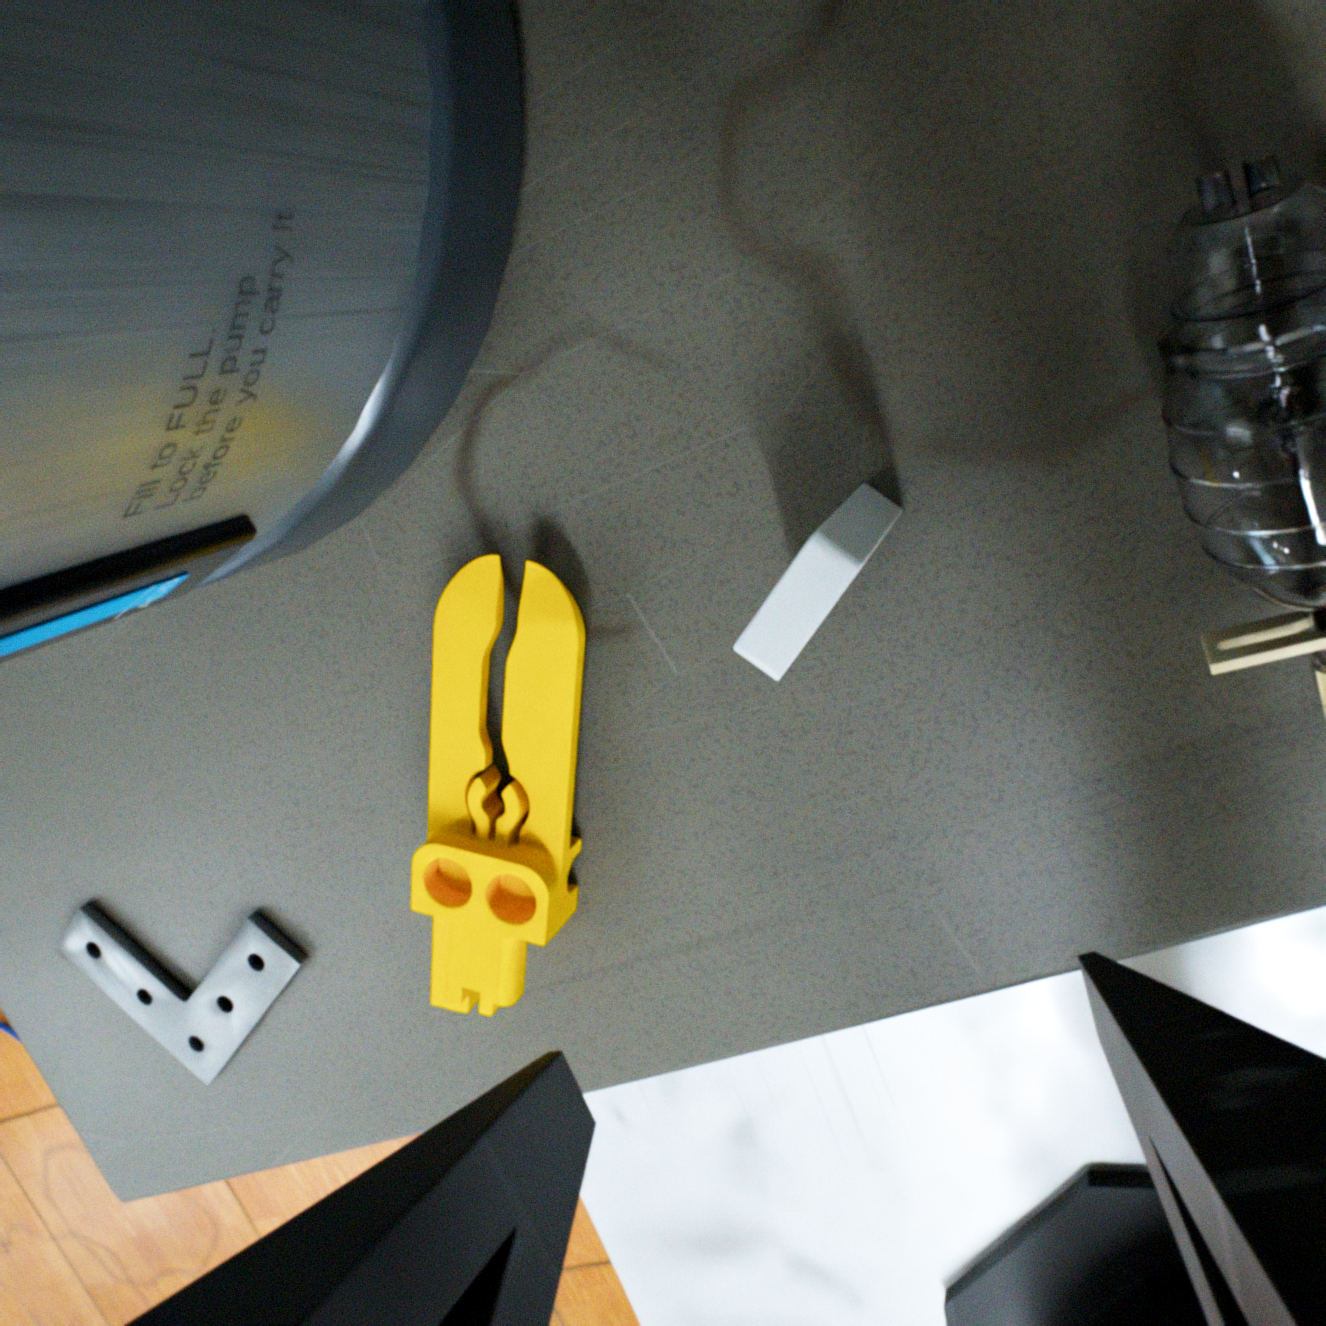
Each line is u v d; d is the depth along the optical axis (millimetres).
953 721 251
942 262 225
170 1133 366
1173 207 211
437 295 223
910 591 246
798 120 226
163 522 196
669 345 246
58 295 142
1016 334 225
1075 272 219
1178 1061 83
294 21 170
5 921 361
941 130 219
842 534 203
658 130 234
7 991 370
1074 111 211
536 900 273
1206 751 237
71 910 350
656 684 270
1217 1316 83
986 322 226
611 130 237
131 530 189
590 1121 123
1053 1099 438
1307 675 227
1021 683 245
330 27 179
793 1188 485
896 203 225
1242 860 241
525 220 248
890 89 219
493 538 272
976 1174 457
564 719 265
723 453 249
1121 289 217
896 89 219
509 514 269
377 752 299
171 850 331
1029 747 248
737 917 281
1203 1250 85
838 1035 457
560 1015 306
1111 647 237
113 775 329
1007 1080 441
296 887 321
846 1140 471
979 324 227
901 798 260
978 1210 462
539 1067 117
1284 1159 68
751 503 251
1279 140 203
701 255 239
